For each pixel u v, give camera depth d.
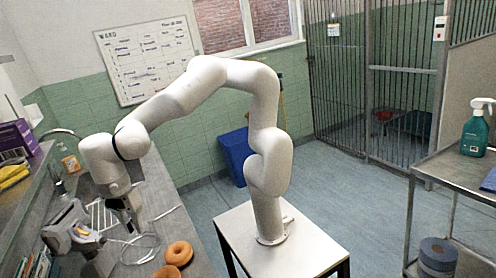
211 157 2.953
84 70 2.205
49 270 0.925
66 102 2.215
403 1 3.174
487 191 1.058
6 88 1.141
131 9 2.224
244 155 2.699
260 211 0.888
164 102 0.679
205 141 2.865
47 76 2.110
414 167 1.250
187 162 2.845
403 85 3.525
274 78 0.724
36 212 1.248
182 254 0.877
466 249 1.584
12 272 0.927
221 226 1.061
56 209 1.356
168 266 0.842
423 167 1.270
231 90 2.825
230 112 2.894
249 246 0.943
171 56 2.454
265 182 0.761
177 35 2.424
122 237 1.070
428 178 1.194
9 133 0.857
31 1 1.942
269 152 0.733
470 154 1.277
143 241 1.027
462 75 1.970
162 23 2.342
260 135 0.768
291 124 3.304
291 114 3.259
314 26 3.039
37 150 0.944
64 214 0.819
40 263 0.885
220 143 2.779
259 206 0.880
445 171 1.215
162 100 0.679
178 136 2.719
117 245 1.033
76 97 2.236
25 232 1.096
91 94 2.277
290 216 1.042
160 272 0.828
